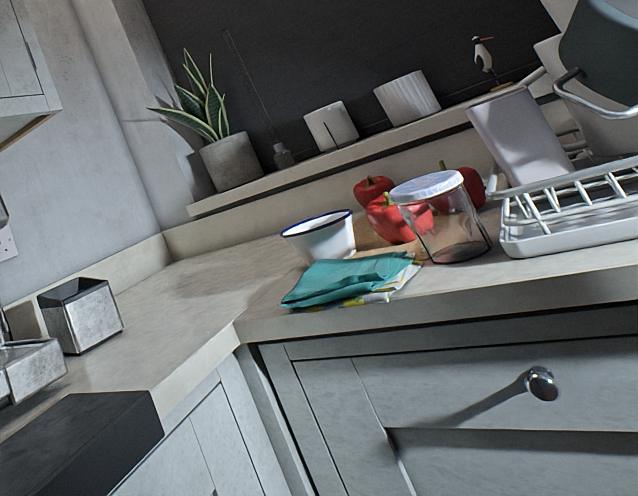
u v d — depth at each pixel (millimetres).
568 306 443
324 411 629
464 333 519
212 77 1502
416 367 553
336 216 836
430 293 518
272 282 814
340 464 620
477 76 1122
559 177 490
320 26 1353
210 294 904
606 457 457
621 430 442
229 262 1156
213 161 1431
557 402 472
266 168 1484
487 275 503
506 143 618
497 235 612
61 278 1270
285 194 1281
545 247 492
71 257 1320
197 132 1525
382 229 737
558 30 1022
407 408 562
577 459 472
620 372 440
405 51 1217
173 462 555
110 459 473
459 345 523
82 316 851
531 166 604
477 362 513
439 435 550
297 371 650
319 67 1363
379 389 582
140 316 951
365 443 597
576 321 458
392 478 579
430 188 573
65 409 578
